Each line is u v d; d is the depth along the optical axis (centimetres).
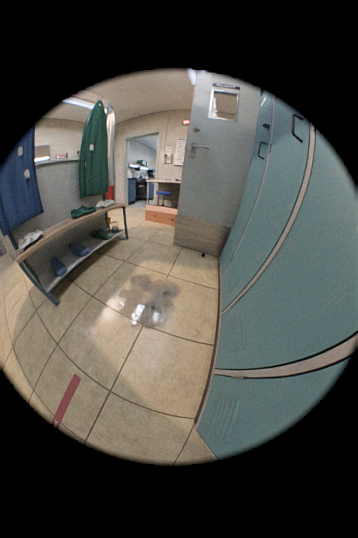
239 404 8.8
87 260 84.9
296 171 9.2
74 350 31.2
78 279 67.0
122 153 157.8
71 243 72.9
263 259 28.3
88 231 90.1
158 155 154.6
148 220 176.9
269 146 15.7
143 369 34.6
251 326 24.0
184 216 95.0
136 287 71.1
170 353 42.5
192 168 64.3
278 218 21.4
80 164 42.5
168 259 98.4
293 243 15.4
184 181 73.8
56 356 23.4
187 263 97.0
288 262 16.7
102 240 89.9
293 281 14.1
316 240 8.5
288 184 14.1
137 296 65.9
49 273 49.6
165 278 80.6
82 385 19.0
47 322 34.5
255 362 15.0
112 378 27.6
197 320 57.7
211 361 39.1
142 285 71.5
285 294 15.7
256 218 36.3
